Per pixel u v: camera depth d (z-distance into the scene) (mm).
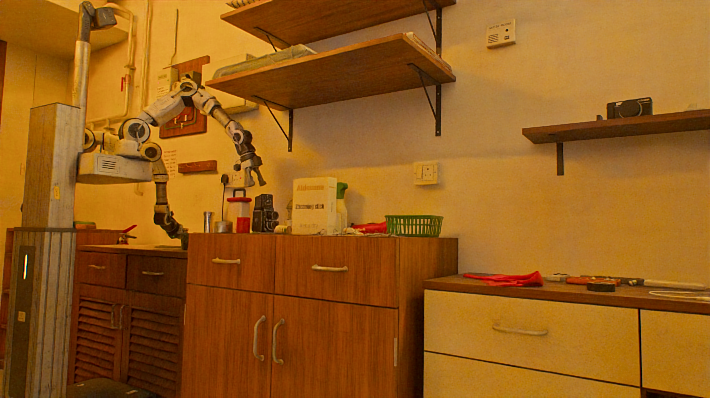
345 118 1972
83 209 3115
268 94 1914
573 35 1496
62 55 3280
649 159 1355
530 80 1560
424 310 1281
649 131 1321
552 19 1535
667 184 1326
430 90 1762
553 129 1347
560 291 1095
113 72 3036
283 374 1443
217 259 1596
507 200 1572
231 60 2260
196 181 2485
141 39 2883
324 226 1565
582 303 1076
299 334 1420
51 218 1603
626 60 1407
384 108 1869
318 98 1957
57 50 3189
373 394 1263
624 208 1381
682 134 1316
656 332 986
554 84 1516
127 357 1998
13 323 1631
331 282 1369
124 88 2948
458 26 1718
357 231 1683
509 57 1605
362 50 1433
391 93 1856
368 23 1902
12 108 3082
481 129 1640
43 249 1569
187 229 2009
